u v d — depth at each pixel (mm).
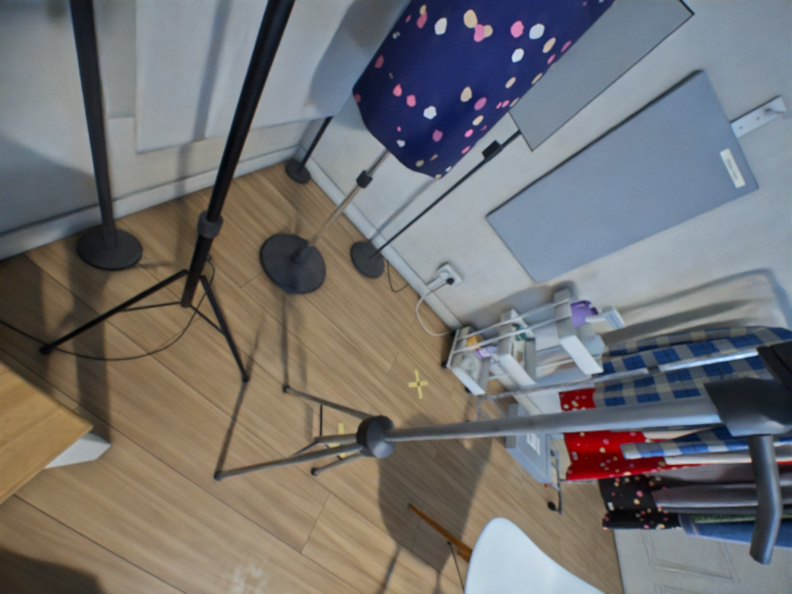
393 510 1149
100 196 688
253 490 876
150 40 458
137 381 805
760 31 773
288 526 896
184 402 856
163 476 759
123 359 802
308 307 1290
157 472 755
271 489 908
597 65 675
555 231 1301
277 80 780
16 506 589
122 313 846
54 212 753
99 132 552
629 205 1127
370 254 1696
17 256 747
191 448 822
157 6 427
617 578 2057
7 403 221
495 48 468
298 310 1250
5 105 501
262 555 824
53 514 616
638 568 2062
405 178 1466
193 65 553
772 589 1611
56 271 787
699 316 1295
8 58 456
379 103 568
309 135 1533
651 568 2016
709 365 1095
